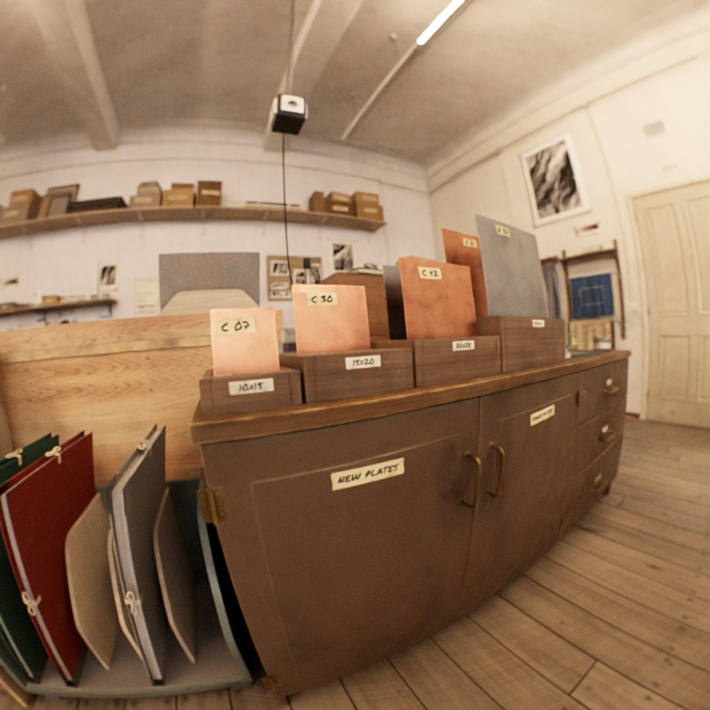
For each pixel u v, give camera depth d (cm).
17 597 28.1
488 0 121.4
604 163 191.6
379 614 46.5
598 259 225.3
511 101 249.2
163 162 279.6
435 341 50.9
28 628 27.3
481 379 54.2
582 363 72.6
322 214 338.7
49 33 71.2
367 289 109.4
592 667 35.3
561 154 231.0
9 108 125.2
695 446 121.3
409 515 47.4
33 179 204.7
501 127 287.5
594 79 161.5
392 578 47.0
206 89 224.9
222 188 315.1
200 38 155.3
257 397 38.6
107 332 71.6
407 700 41.6
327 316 54.6
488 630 58.7
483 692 39.7
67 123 193.9
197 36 152.0
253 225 335.6
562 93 199.6
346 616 43.3
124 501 35.5
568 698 30.2
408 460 46.5
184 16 125.9
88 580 44.3
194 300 86.3
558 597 62.7
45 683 22.1
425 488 48.5
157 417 79.5
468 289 61.8
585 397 77.4
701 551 50.2
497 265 66.0
